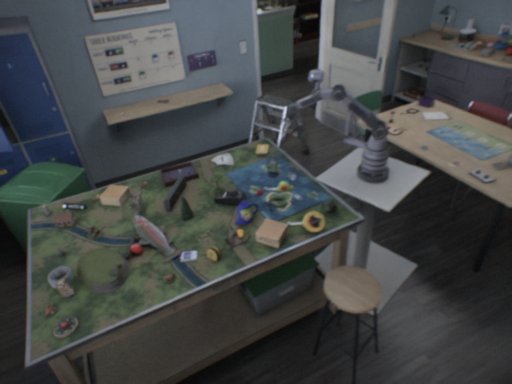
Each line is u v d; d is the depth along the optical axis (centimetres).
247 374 246.8
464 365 244.2
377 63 404.2
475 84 441.4
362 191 243.6
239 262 203.5
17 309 303.5
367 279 219.0
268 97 423.1
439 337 259.4
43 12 328.1
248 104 461.2
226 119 457.5
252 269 202.1
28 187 292.8
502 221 345.5
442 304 279.7
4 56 293.4
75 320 180.1
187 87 415.6
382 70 407.7
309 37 856.0
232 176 271.5
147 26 367.2
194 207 245.5
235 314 256.4
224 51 414.5
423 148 312.4
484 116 362.7
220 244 215.8
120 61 370.5
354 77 445.7
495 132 325.0
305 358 252.7
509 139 314.4
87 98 375.9
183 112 427.9
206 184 266.1
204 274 198.5
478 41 454.8
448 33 507.6
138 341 246.0
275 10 613.6
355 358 224.9
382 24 388.1
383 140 236.9
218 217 235.5
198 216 237.7
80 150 374.3
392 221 354.2
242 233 217.8
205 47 403.0
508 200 253.6
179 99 397.0
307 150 456.5
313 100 232.1
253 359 254.4
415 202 374.3
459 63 451.0
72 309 187.3
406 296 286.8
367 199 236.6
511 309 274.4
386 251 322.6
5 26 291.9
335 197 243.9
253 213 232.3
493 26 459.8
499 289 287.9
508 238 328.6
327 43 463.1
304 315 261.5
